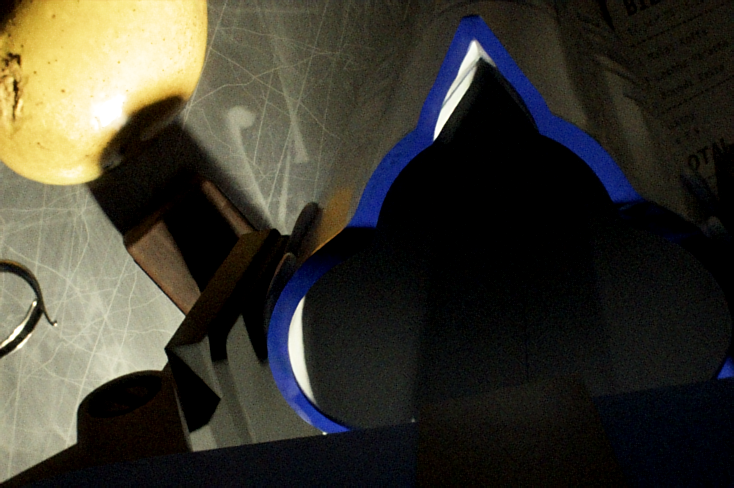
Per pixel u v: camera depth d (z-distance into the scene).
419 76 0.131
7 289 0.258
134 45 0.205
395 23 0.281
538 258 0.194
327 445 0.077
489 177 0.221
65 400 0.268
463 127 0.216
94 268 0.265
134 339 0.271
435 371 0.152
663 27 0.307
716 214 0.122
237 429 0.119
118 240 0.266
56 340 0.264
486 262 0.195
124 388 0.116
